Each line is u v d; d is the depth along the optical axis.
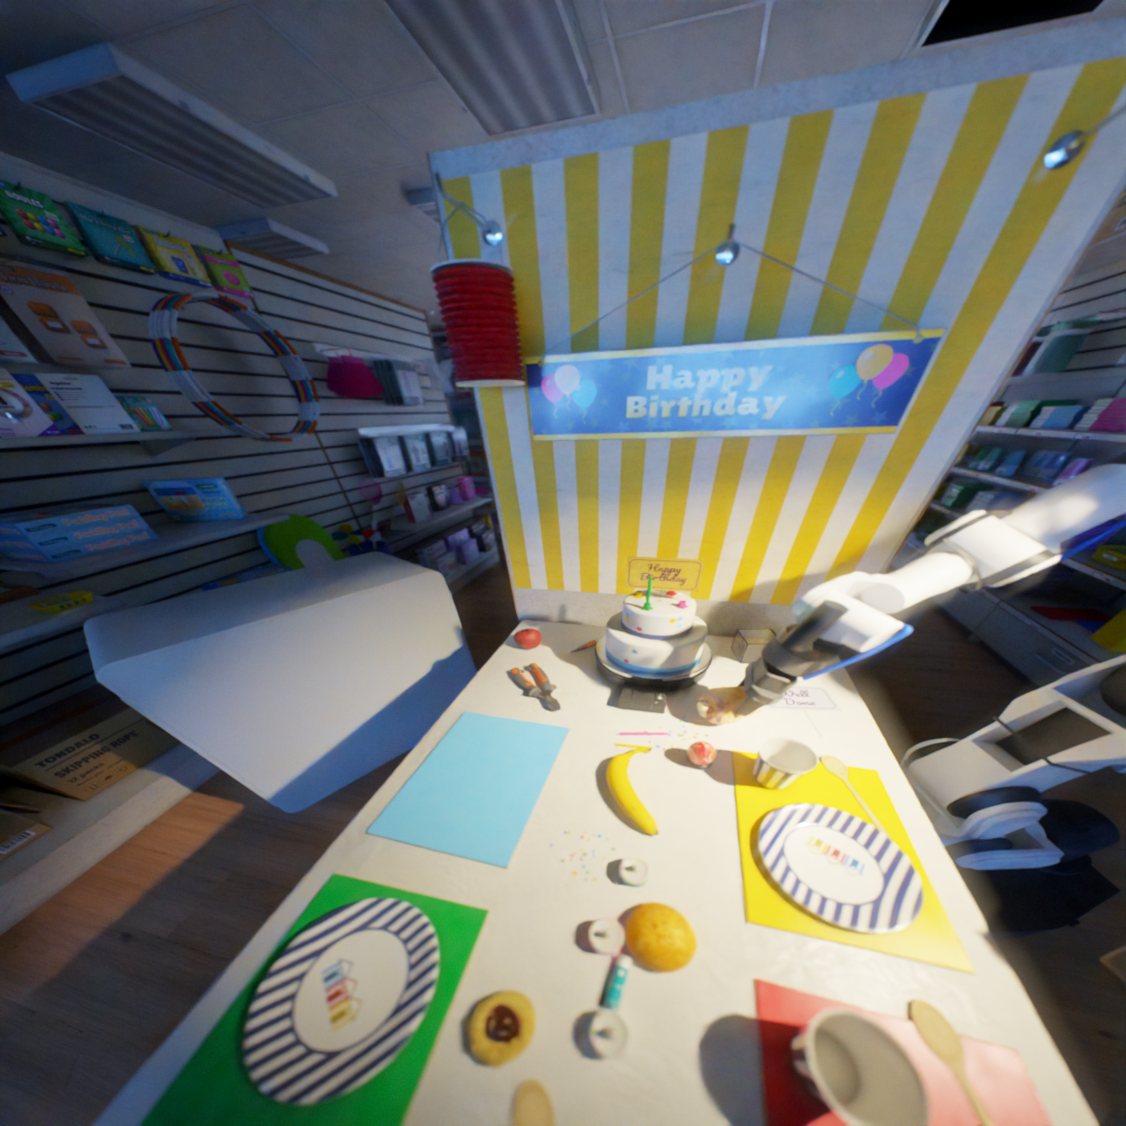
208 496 1.575
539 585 1.072
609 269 0.598
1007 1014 0.379
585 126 0.508
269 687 1.050
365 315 2.389
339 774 1.364
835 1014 0.332
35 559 1.185
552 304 0.642
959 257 0.517
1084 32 0.398
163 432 1.340
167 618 0.980
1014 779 0.663
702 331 0.625
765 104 0.468
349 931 0.454
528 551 1.000
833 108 0.460
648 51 1.658
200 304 1.621
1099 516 0.522
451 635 1.416
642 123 0.497
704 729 0.730
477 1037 0.368
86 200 1.294
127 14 1.435
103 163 2.230
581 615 1.118
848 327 0.586
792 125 0.474
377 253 3.560
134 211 1.401
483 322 0.570
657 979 0.411
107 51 1.547
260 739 1.103
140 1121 0.338
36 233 1.133
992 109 0.438
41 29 1.477
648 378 0.661
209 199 2.620
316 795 1.338
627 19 1.520
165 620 0.970
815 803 0.582
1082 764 0.630
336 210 2.813
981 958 0.418
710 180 0.517
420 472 3.104
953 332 0.566
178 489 1.545
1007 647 1.862
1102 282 2.129
